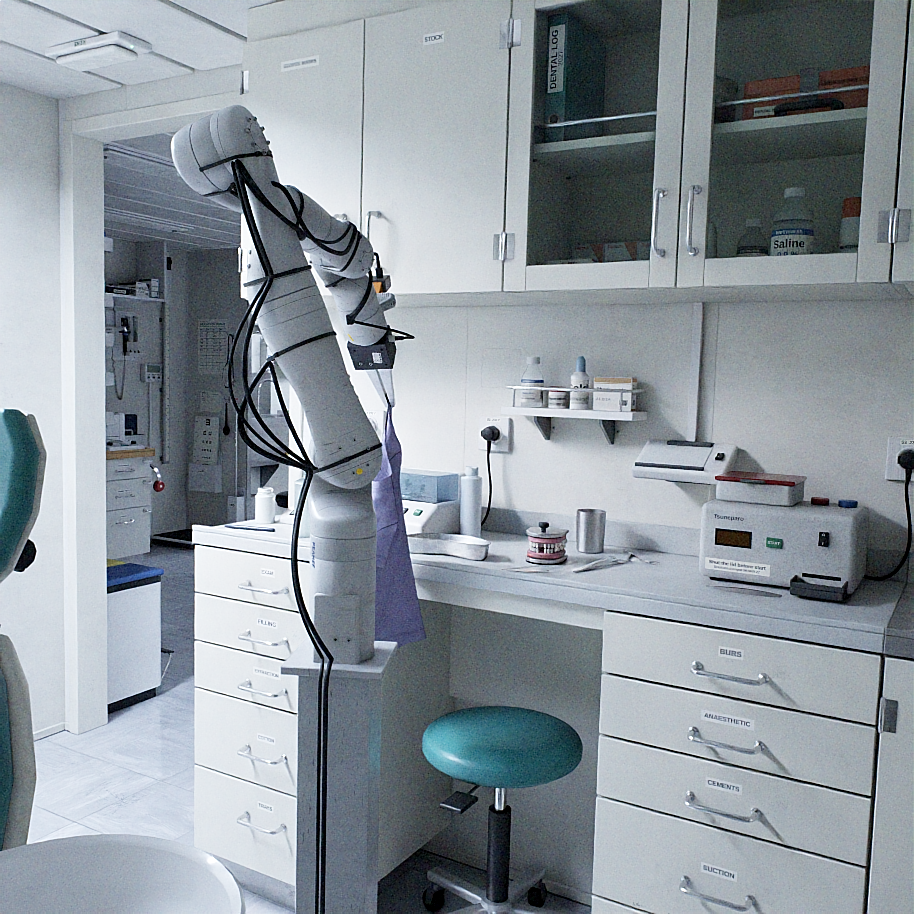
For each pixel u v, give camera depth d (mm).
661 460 1933
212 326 6602
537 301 2041
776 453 1898
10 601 2931
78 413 3010
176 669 3799
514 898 2013
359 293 1479
